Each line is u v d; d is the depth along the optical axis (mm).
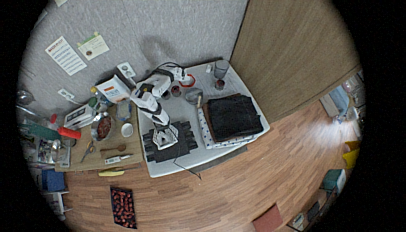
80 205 640
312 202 561
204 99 512
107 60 417
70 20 168
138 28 357
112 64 451
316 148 990
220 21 444
